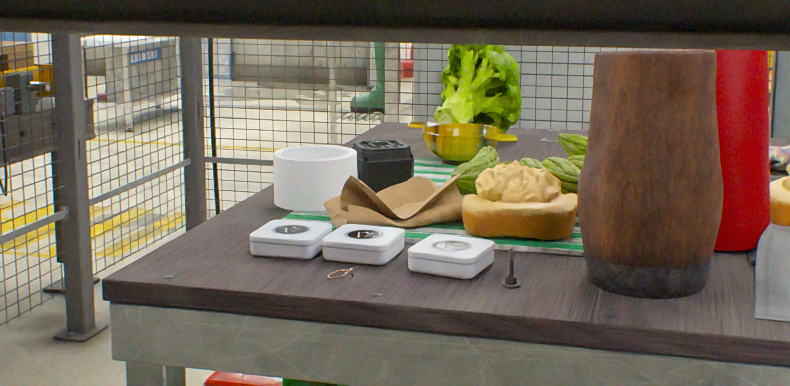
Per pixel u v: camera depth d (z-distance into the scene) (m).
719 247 1.074
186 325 0.983
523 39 0.284
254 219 1.211
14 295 3.390
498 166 1.137
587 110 3.329
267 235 1.062
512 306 0.917
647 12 0.305
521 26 0.288
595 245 0.954
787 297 0.937
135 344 1.001
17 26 0.324
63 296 3.378
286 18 0.321
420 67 3.539
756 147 1.057
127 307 0.997
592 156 0.951
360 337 0.939
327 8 0.330
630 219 0.921
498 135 1.451
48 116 3.259
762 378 0.853
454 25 0.292
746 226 1.065
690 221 0.918
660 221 0.914
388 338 0.932
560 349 0.893
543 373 0.900
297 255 1.050
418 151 1.615
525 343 0.900
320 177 1.217
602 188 0.934
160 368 1.008
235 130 6.440
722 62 1.045
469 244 1.030
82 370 2.789
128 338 1.002
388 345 0.933
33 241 4.009
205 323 0.978
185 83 3.642
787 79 3.056
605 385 0.888
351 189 1.175
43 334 3.048
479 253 1.001
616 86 0.924
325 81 8.616
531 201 1.100
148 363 1.002
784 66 3.053
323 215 1.208
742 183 1.059
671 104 0.904
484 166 1.170
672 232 0.916
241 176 5.145
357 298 0.938
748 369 0.855
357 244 1.033
